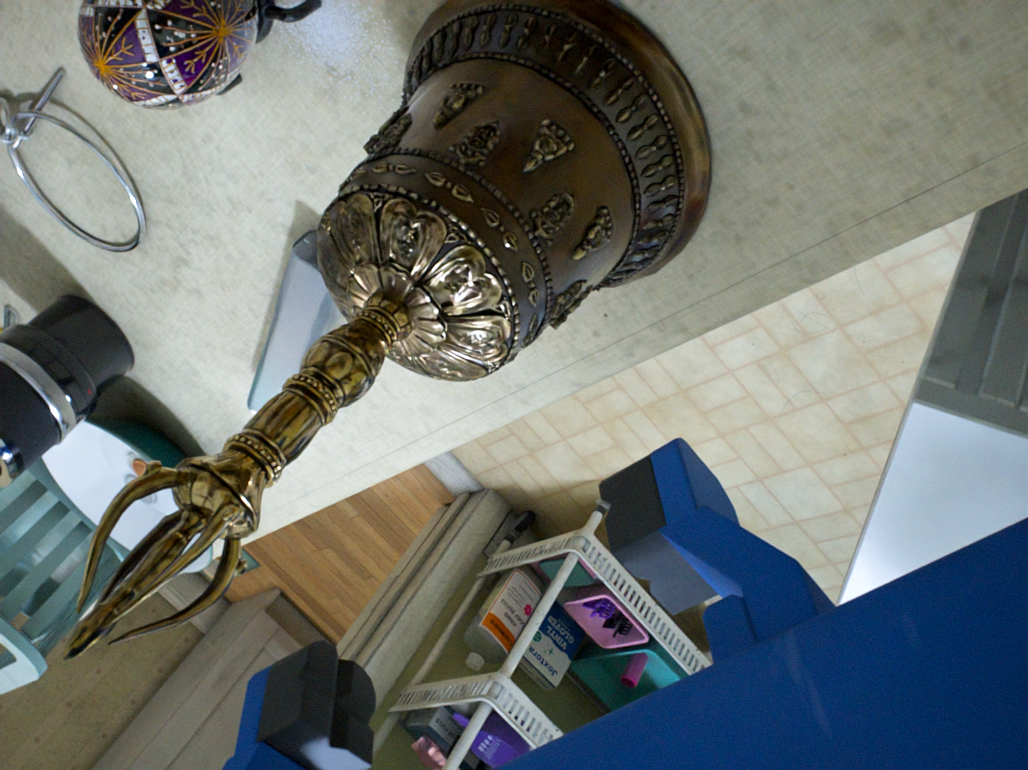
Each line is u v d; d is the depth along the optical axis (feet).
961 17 0.749
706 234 0.974
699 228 0.974
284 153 1.186
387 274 0.788
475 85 0.843
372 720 5.891
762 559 0.422
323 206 1.211
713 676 0.370
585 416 5.963
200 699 8.759
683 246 0.984
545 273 0.811
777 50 0.830
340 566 8.682
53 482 1.975
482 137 0.805
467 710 5.697
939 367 1.485
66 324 1.579
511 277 0.783
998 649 0.313
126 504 0.632
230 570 0.671
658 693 0.381
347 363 0.743
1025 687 0.301
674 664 6.129
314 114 1.123
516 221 0.788
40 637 2.168
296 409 0.711
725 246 0.972
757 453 5.482
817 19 0.799
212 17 0.939
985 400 1.437
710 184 0.935
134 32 0.909
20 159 1.457
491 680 5.248
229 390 1.585
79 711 9.237
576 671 6.626
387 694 5.997
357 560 8.469
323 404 0.729
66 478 1.911
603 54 0.861
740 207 0.938
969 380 1.498
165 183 1.331
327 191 1.192
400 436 1.440
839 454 5.211
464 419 1.343
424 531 7.092
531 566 6.409
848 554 5.636
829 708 0.333
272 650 9.269
